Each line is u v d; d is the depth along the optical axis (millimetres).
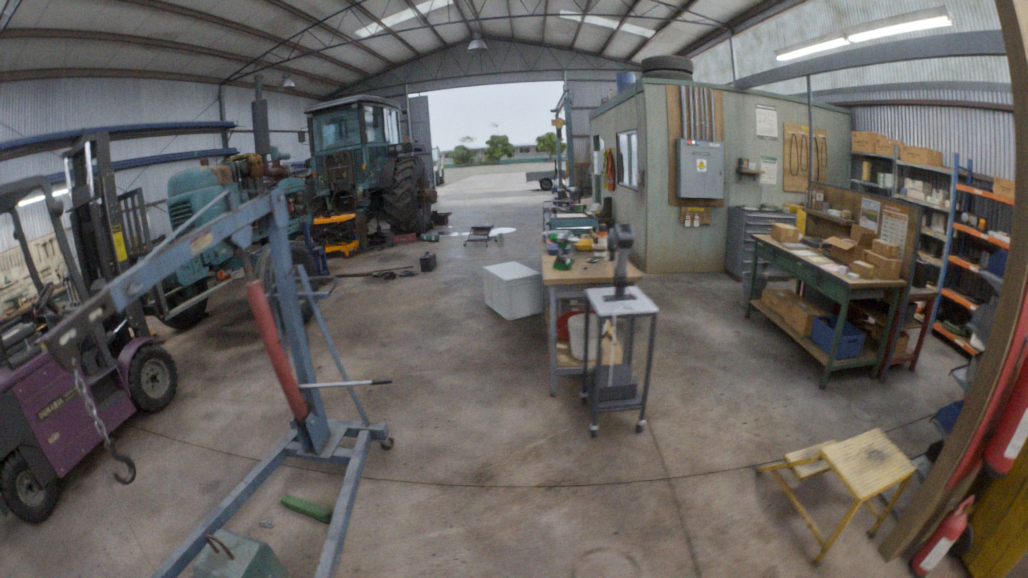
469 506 1802
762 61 6010
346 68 12128
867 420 1783
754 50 6179
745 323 3413
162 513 1536
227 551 1071
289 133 12219
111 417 1947
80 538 1130
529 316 4022
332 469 2063
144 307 2642
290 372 1728
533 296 3989
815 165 4184
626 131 5510
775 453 1798
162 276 986
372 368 3204
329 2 7068
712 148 4240
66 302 1946
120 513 1432
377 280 5642
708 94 4124
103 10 2938
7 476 885
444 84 13761
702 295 4198
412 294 4930
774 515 1410
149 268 928
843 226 2584
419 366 3200
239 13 5732
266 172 4591
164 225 7075
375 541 1589
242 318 4545
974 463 625
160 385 2597
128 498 1565
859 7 2813
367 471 2056
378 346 3593
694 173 4368
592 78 13170
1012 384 489
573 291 2445
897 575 774
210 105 8035
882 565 872
